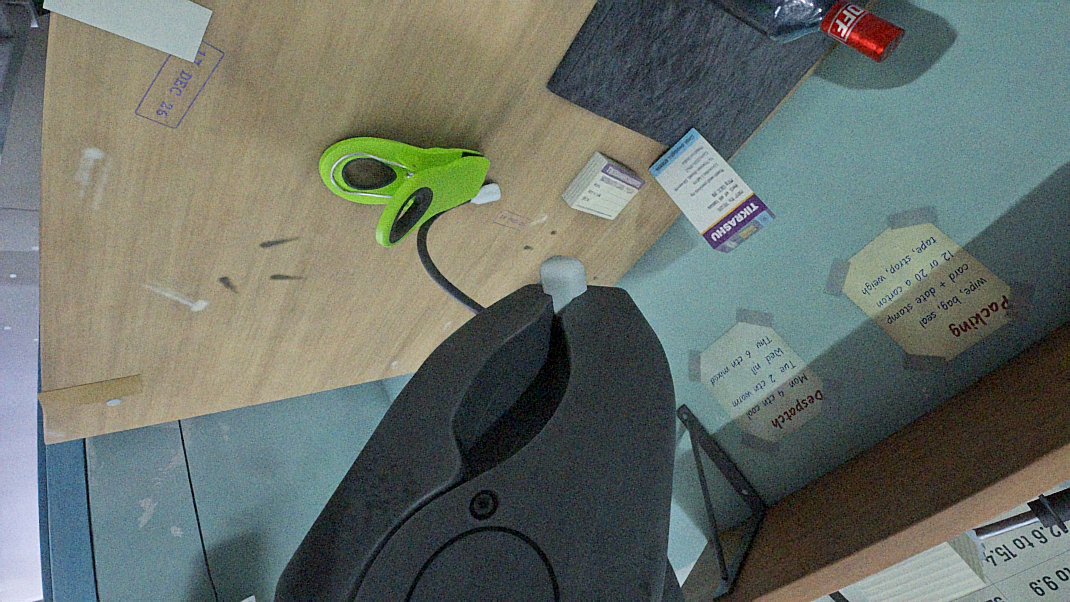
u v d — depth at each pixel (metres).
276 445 0.856
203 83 0.171
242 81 0.180
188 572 0.634
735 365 0.571
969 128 0.425
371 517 0.073
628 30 0.282
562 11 0.247
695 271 0.610
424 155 0.253
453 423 0.089
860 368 0.483
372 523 0.072
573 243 0.484
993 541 0.402
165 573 0.616
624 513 0.068
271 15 0.168
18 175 0.717
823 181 0.511
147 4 0.142
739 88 0.428
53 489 0.602
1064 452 0.239
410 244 0.325
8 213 0.747
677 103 0.383
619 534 0.066
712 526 0.459
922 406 0.446
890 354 0.466
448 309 0.433
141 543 0.624
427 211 0.256
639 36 0.292
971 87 0.423
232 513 0.727
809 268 0.519
